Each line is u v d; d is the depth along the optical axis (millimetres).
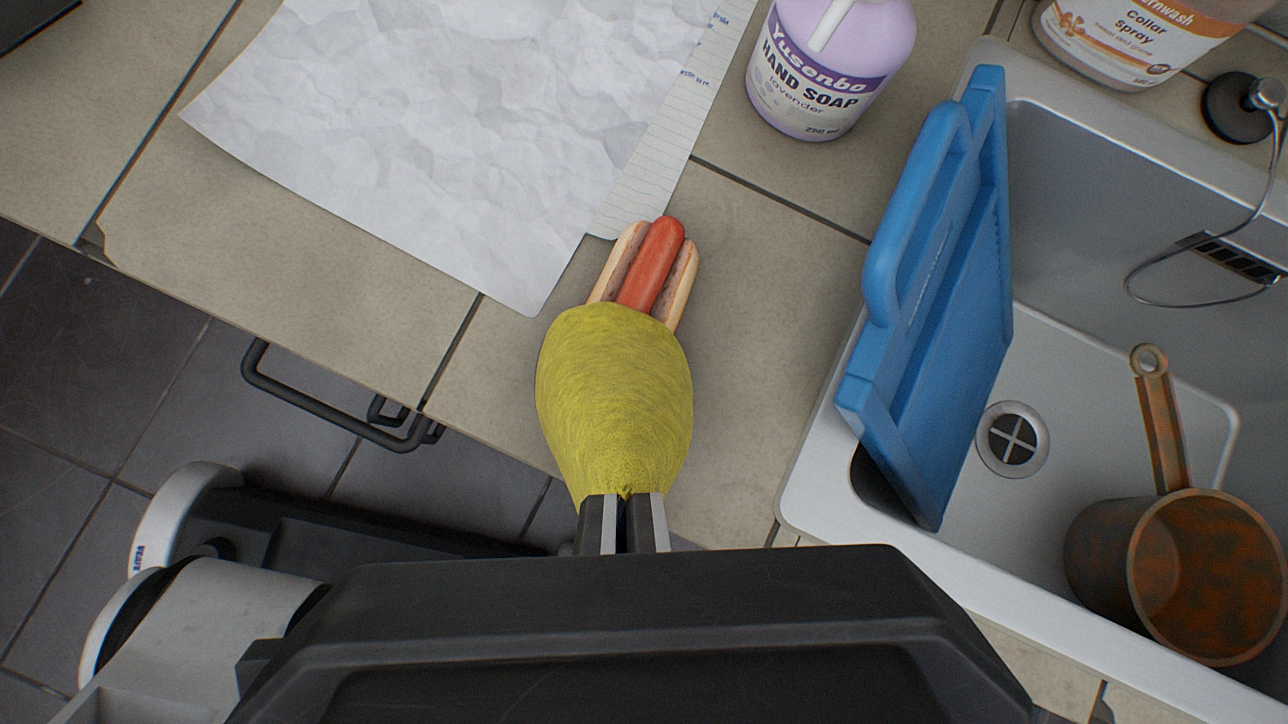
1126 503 638
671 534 1240
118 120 418
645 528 167
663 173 442
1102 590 622
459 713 96
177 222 412
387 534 1023
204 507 993
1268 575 603
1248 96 464
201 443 1195
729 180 446
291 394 542
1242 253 514
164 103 422
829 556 127
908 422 456
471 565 126
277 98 427
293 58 432
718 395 424
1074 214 557
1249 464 684
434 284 419
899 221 336
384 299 415
